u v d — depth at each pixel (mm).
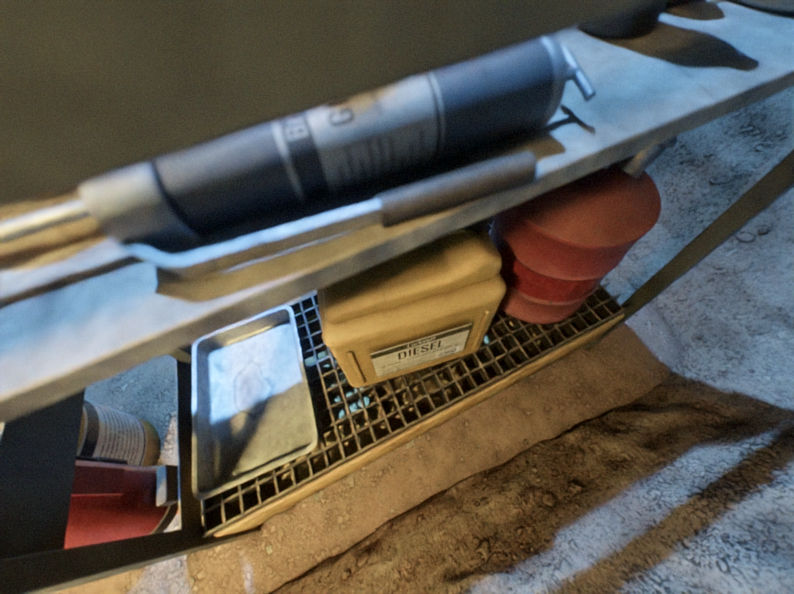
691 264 614
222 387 725
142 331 176
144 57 68
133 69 69
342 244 200
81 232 223
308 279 196
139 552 454
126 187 160
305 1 73
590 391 927
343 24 79
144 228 171
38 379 165
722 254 932
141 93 73
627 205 519
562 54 202
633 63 292
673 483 607
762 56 283
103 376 181
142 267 201
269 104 86
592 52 309
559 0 99
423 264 493
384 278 484
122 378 1052
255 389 718
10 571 312
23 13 57
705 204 959
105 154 78
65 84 66
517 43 104
